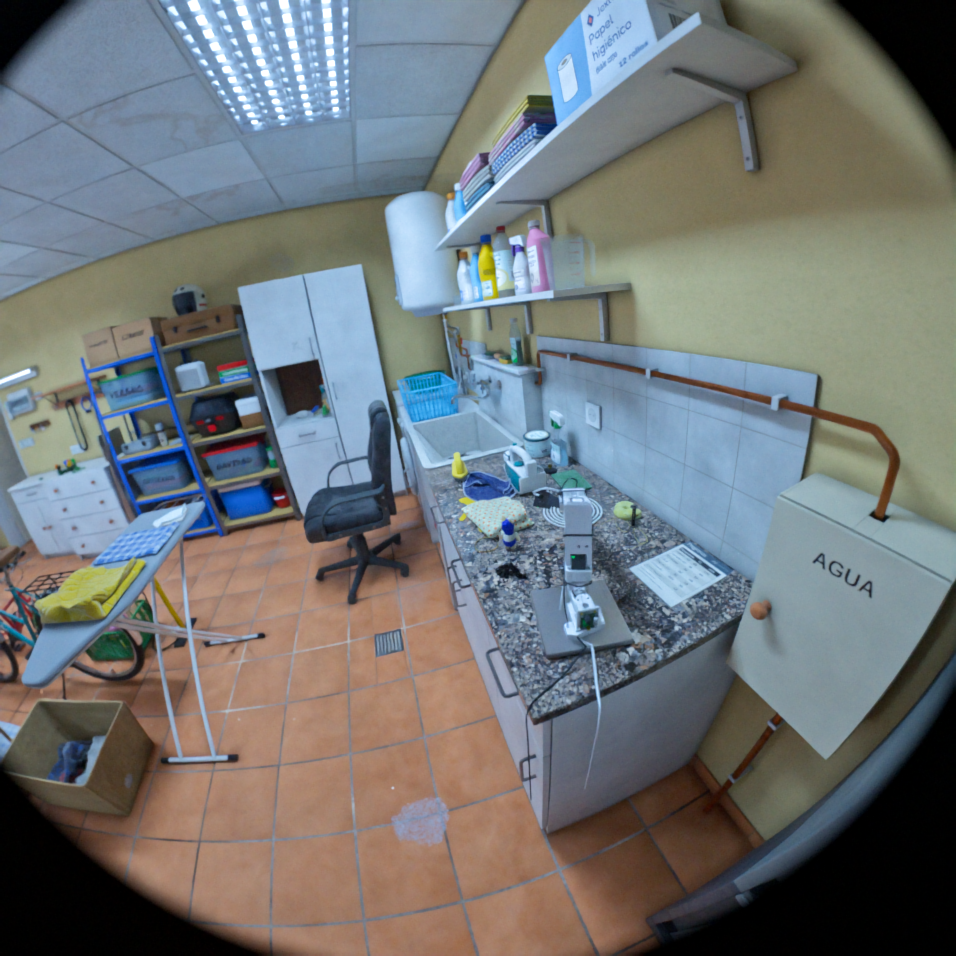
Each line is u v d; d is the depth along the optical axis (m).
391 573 2.198
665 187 0.702
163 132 1.195
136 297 2.588
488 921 0.551
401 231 2.111
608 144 0.716
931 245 0.258
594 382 1.182
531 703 0.543
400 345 3.271
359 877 0.695
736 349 0.646
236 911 0.528
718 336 0.683
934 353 0.290
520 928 0.520
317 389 3.164
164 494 2.657
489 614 0.764
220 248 2.679
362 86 1.307
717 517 0.761
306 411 3.021
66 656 0.648
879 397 0.385
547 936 0.485
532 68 1.002
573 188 1.030
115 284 2.505
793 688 0.441
